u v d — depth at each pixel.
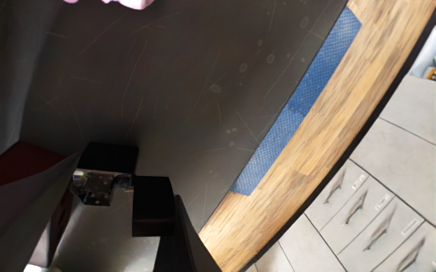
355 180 1.116
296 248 1.306
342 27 0.879
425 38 0.964
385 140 1.022
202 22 0.118
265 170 1.209
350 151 1.275
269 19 0.125
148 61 0.122
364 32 0.923
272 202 1.389
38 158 0.120
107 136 0.139
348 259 0.975
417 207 0.771
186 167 0.167
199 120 0.150
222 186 0.186
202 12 0.115
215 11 0.116
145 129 0.143
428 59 0.968
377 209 0.942
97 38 0.108
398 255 0.768
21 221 0.053
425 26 0.972
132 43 0.115
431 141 0.797
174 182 0.172
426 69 1.002
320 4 0.126
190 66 0.130
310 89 1.010
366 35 0.934
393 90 1.106
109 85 0.123
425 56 0.952
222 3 0.115
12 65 0.101
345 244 1.026
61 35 0.102
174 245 0.097
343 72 1.015
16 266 0.060
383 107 1.143
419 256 0.687
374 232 0.912
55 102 0.119
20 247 0.059
